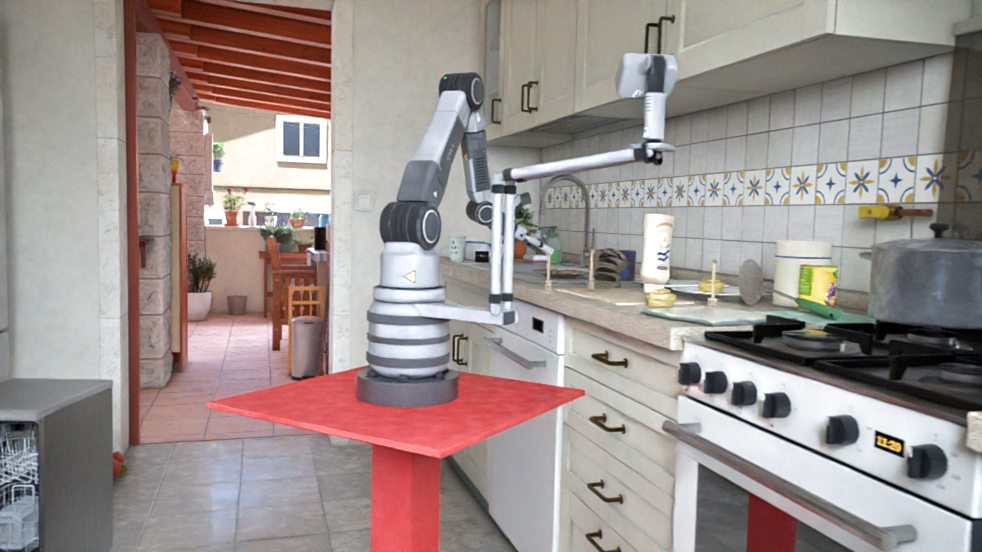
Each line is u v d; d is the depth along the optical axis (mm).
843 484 1008
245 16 4839
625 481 1652
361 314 3634
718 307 1639
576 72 2556
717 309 1594
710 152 2379
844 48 1553
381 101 3583
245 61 6030
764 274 2124
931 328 1502
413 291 1479
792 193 2014
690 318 1459
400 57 3592
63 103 3218
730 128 2280
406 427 1328
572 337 1948
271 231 8094
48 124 3209
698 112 2446
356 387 1544
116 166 3289
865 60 1661
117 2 3294
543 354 2096
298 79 6749
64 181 3241
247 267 8396
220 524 2717
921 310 1275
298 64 6143
